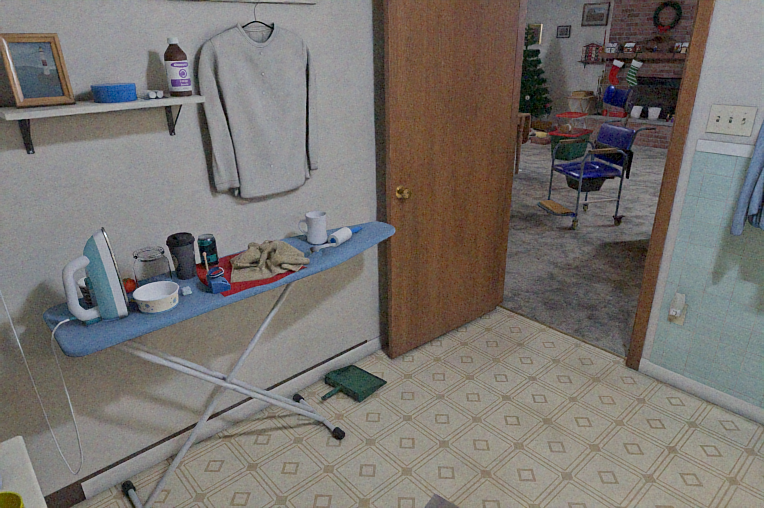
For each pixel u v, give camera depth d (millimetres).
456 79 2528
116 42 1659
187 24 1787
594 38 8910
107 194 1766
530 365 2780
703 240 2307
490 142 2826
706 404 2462
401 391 2596
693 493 1988
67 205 1694
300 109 2109
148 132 1799
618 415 2403
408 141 2449
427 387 2622
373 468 2134
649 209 5197
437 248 2805
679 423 2346
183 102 1666
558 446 2229
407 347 2890
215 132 1895
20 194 1599
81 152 1679
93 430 1964
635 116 8162
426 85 2418
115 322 1575
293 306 2450
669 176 2334
